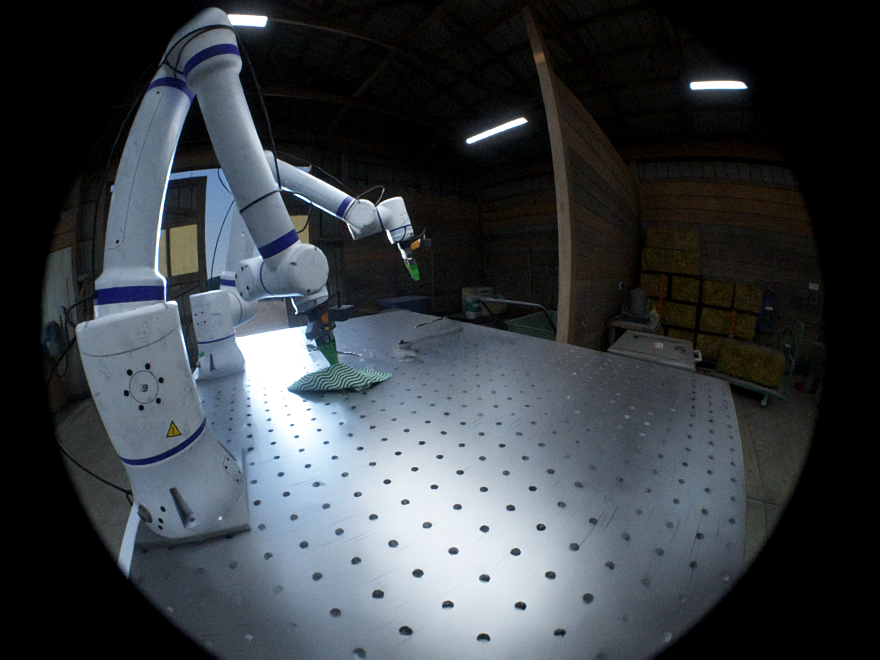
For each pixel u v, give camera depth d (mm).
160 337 198
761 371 1308
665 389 534
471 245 6232
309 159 3605
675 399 477
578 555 203
